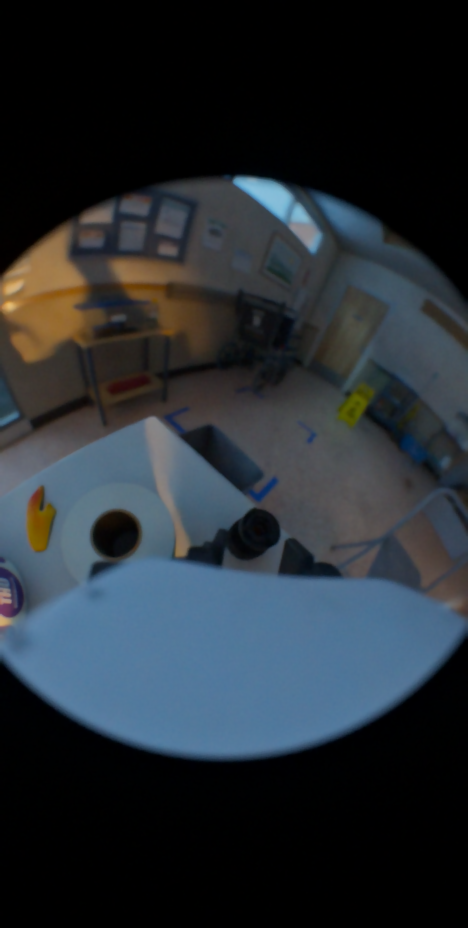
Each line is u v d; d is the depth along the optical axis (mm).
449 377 1551
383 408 2818
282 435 1592
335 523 1128
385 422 2485
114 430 1168
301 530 1038
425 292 1060
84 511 111
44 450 912
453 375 1471
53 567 112
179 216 509
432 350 1579
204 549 85
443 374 1621
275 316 1374
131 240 525
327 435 1838
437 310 1092
